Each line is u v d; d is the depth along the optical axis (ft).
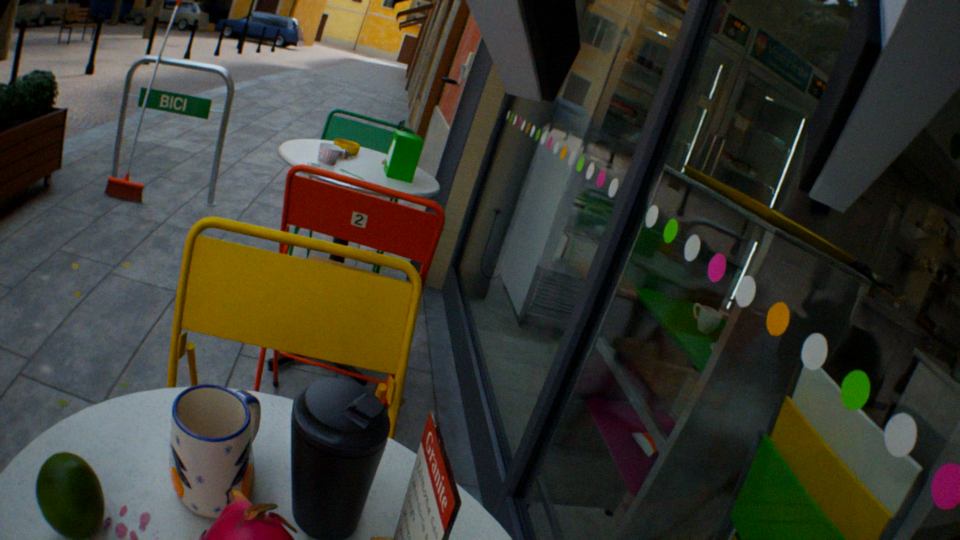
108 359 4.730
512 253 10.696
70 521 0.906
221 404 1.447
